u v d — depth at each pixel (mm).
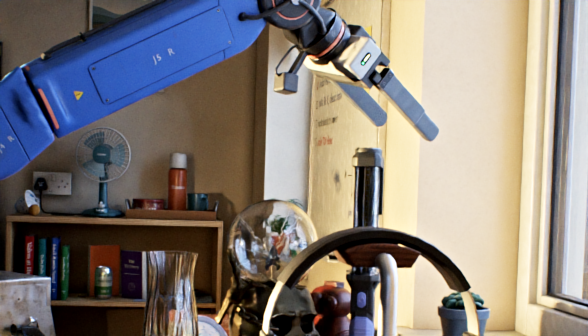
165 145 4218
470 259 1777
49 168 4157
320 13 1315
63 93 1214
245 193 4275
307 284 2853
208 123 4238
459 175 1766
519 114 1776
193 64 1266
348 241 699
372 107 1494
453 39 1752
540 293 1727
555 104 1712
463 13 1752
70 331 4181
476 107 1764
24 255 4139
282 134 3862
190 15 1242
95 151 3938
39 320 3315
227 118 4248
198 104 4228
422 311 1770
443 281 1772
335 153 2432
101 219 3892
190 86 4220
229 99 4245
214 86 4234
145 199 3985
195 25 1248
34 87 1199
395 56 1934
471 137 1766
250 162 4271
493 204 1778
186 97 4220
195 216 3958
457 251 1773
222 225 3958
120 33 1230
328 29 1389
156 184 4221
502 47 1765
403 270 1838
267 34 3889
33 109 1198
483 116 1767
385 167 1990
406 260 696
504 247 1785
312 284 2773
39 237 4144
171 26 1237
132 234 4196
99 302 3919
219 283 3976
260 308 1390
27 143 1204
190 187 4242
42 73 1199
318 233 2632
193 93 4223
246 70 4249
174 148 4224
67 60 1208
